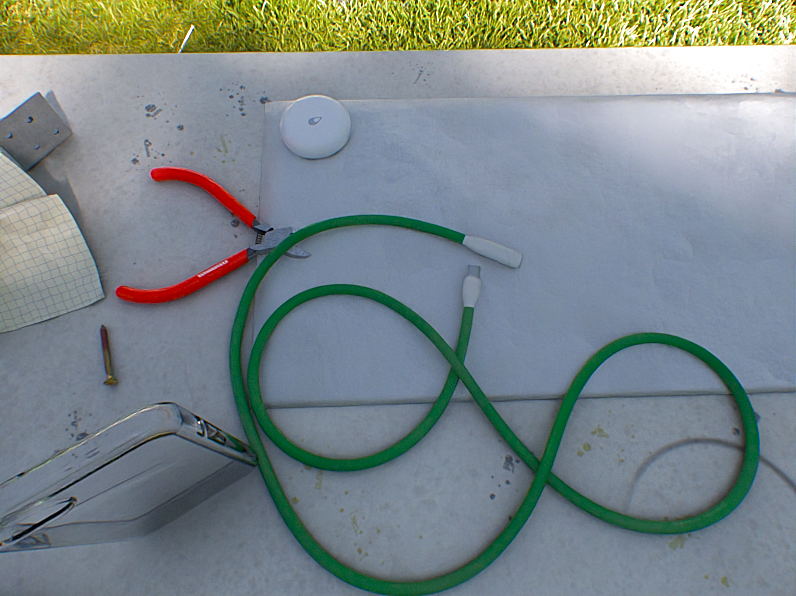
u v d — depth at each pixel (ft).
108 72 1.345
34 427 1.020
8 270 1.059
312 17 4.589
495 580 0.935
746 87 1.359
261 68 1.358
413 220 1.167
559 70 1.371
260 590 0.924
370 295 1.103
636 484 0.998
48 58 1.359
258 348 1.054
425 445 1.018
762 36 4.612
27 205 1.031
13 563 0.934
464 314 1.083
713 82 1.363
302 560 0.942
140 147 1.262
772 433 1.037
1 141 1.137
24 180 1.077
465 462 1.008
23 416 1.027
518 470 1.004
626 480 1.001
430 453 1.013
